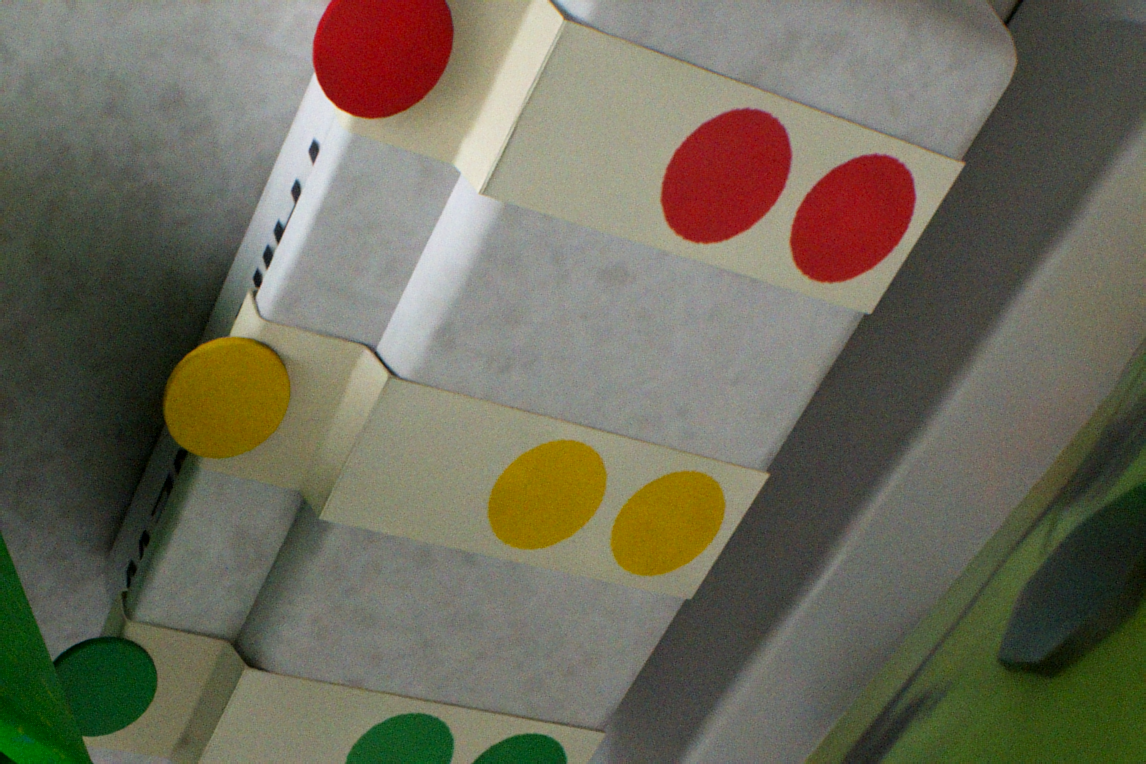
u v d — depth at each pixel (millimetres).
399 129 215
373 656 259
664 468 249
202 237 271
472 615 258
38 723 169
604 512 251
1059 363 277
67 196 262
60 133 256
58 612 307
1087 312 272
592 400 240
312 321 229
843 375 294
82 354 278
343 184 218
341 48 206
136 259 270
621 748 326
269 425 235
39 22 246
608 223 224
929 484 286
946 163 229
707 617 312
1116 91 258
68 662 251
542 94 211
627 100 214
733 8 210
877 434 287
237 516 245
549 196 220
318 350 231
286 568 249
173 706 262
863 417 290
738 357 241
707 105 217
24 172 258
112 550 297
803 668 305
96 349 278
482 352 232
